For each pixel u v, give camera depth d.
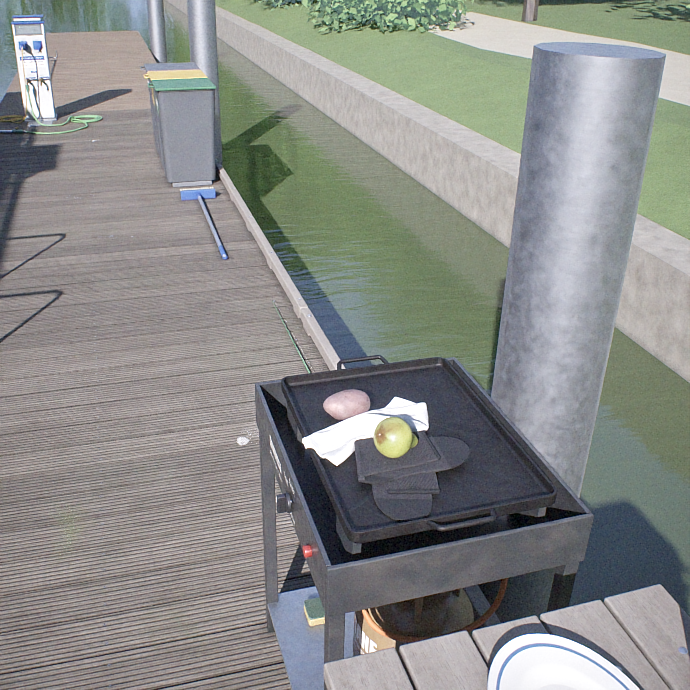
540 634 1.152
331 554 1.422
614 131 1.583
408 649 1.157
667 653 1.153
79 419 3.021
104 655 2.020
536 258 1.758
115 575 2.284
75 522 2.486
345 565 1.258
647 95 1.573
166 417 3.049
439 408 1.674
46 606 2.164
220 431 2.971
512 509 1.367
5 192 5.702
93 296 4.060
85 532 2.445
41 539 2.409
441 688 1.095
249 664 2.009
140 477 2.705
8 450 2.826
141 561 2.337
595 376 1.885
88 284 4.199
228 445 2.890
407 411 1.637
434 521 1.324
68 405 3.110
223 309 3.947
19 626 2.096
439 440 1.530
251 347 3.586
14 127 7.701
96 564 2.320
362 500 1.393
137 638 2.074
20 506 2.547
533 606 2.209
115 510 2.545
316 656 1.902
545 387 1.873
